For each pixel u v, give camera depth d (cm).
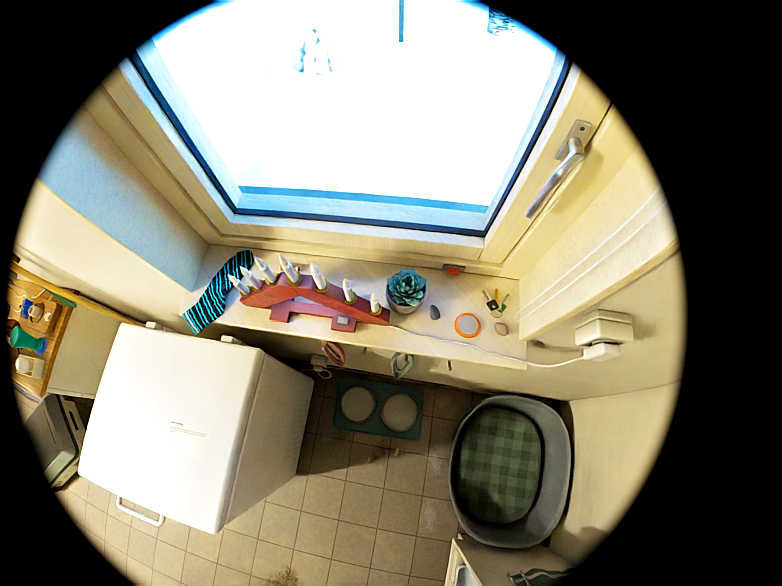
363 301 57.7
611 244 34.2
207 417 83.1
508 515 128.4
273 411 106.2
